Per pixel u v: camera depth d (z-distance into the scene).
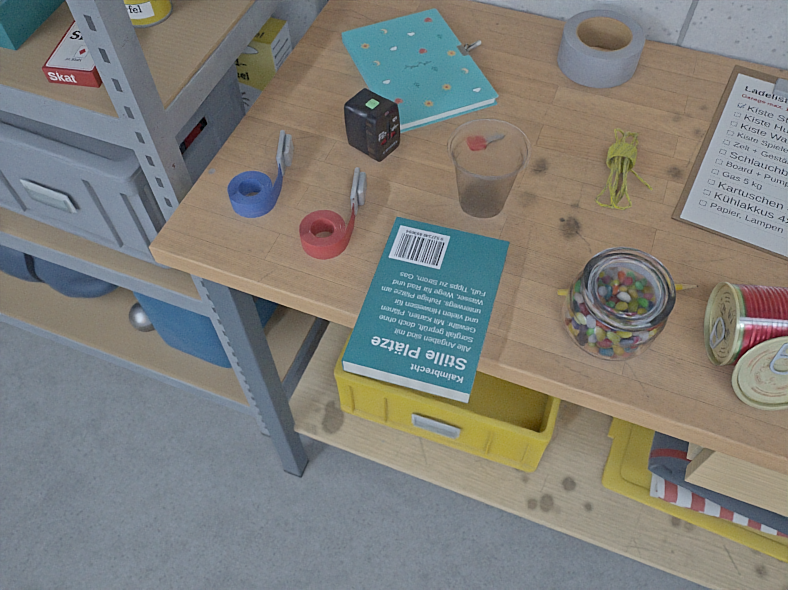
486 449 1.279
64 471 1.547
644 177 0.870
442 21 1.023
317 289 0.783
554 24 1.041
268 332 1.576
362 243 0.818
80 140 1.009
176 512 1.494
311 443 1.576
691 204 0.840
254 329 1.024
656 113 0.933
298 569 1.427
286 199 0.857
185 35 0.878
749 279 0.784
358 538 1.459
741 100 0.940
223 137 1.176
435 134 0.916
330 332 1.482
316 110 0.944
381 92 0.940
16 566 1.436
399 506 1.495
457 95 0.934
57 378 1.674
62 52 0.828
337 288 0.783
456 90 0.940
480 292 0.752
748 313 0.662
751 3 0.935
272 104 0.952
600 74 0.942
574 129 0.918
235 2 0.915
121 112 0.777
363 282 0.788
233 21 0.893
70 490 1.523
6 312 1.614
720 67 0.983
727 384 0.712
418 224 0.805
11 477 1.541
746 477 0.749
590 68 0.939
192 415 1.617
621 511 1.267
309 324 1.586
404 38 1.002
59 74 0.816
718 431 0.685
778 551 1.207
